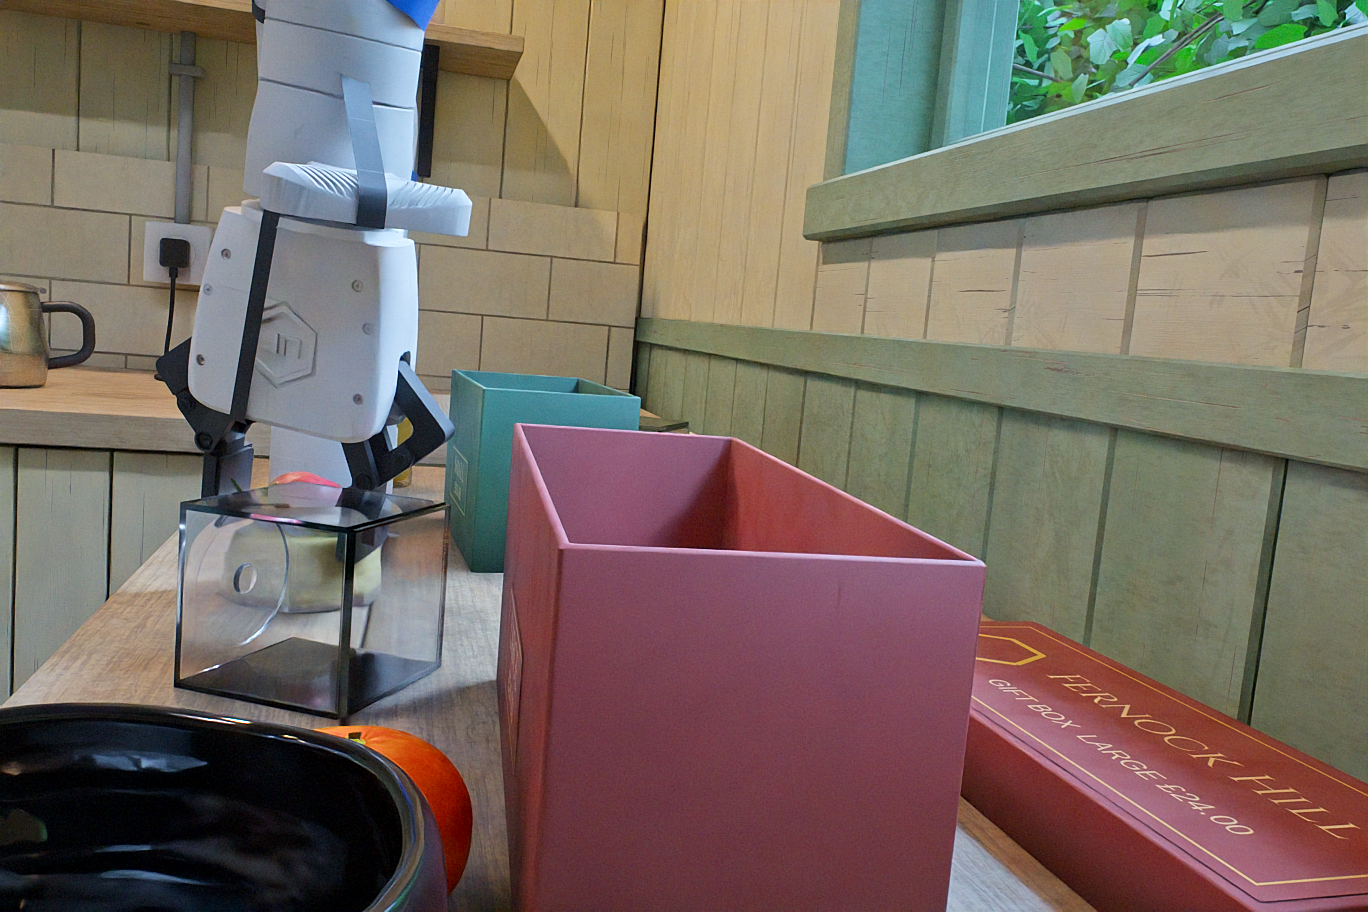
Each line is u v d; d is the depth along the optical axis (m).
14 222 1.558
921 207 0.787
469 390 0.737
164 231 1.565
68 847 0.207
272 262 0.524
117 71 1.577
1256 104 0.478
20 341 1.216
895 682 0.259
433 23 1.486
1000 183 0.683
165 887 0.210
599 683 0.244
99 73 1.572
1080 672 0.472
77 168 1.569
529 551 0.329
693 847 0.254
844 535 0.350
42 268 1.574
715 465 0.504
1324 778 0.372
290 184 0.460
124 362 1.616
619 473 0.496
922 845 0.265
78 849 0.207
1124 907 0.323
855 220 0.904
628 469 0.496
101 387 1.316
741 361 1.252
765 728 0.254
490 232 1.723
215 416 0.564
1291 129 0.458
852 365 0.924
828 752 0.257
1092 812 0.339
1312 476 0.461
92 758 0.209
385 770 0.190
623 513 0.498
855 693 0.257
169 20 1.508
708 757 0.252
